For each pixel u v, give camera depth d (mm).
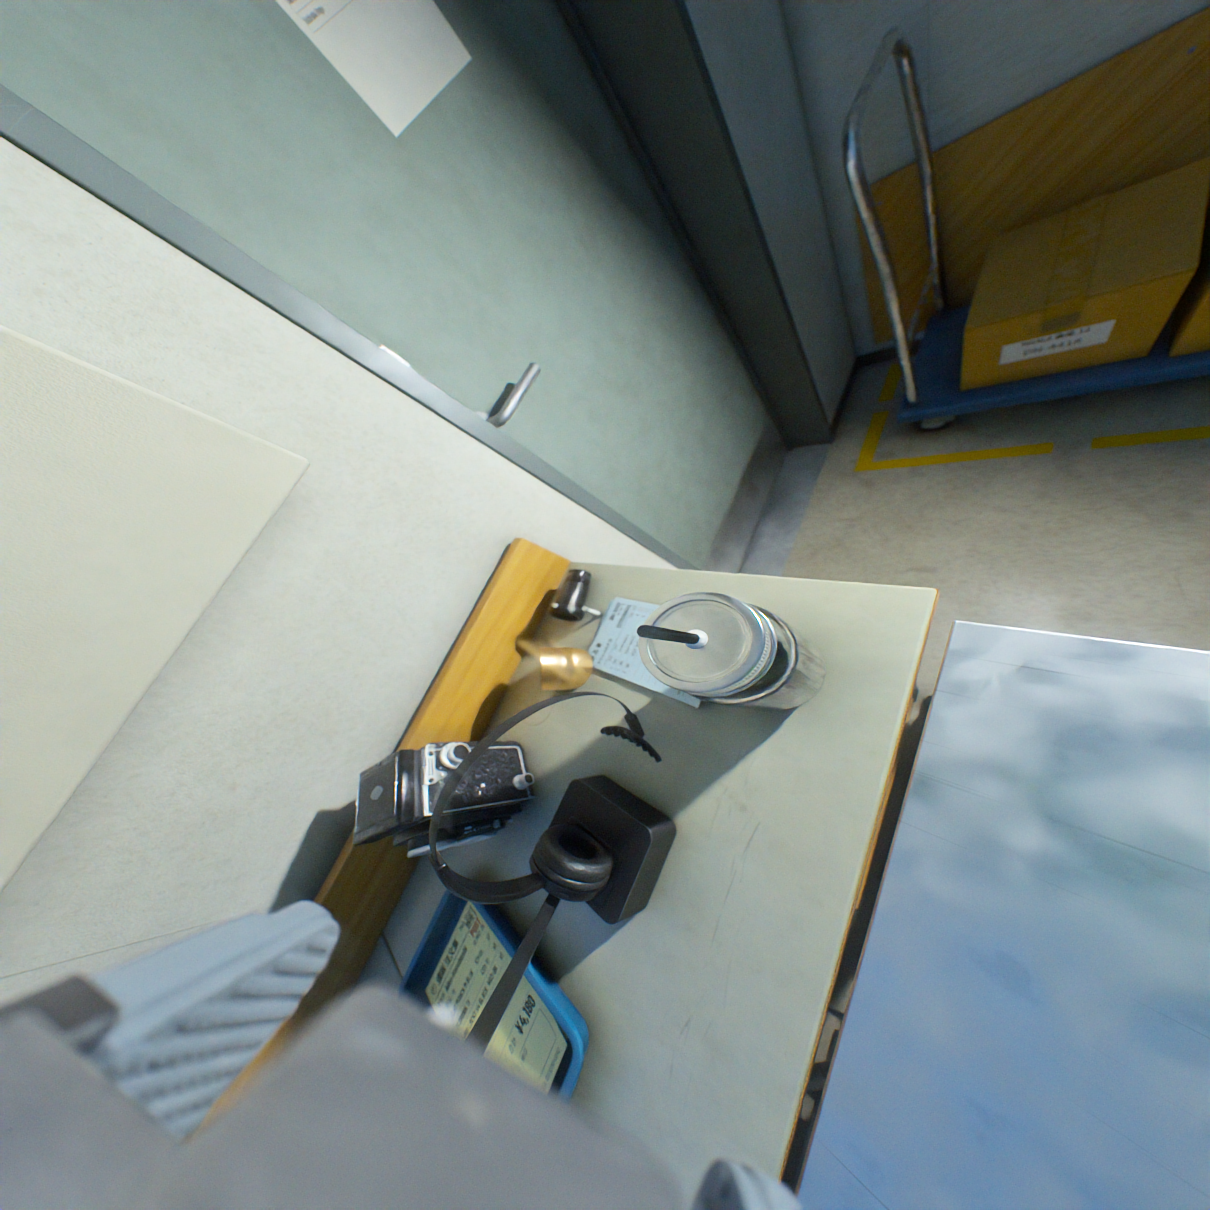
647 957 267
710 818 282
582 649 439
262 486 209
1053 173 797
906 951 205
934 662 880
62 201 229
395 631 408
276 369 307
